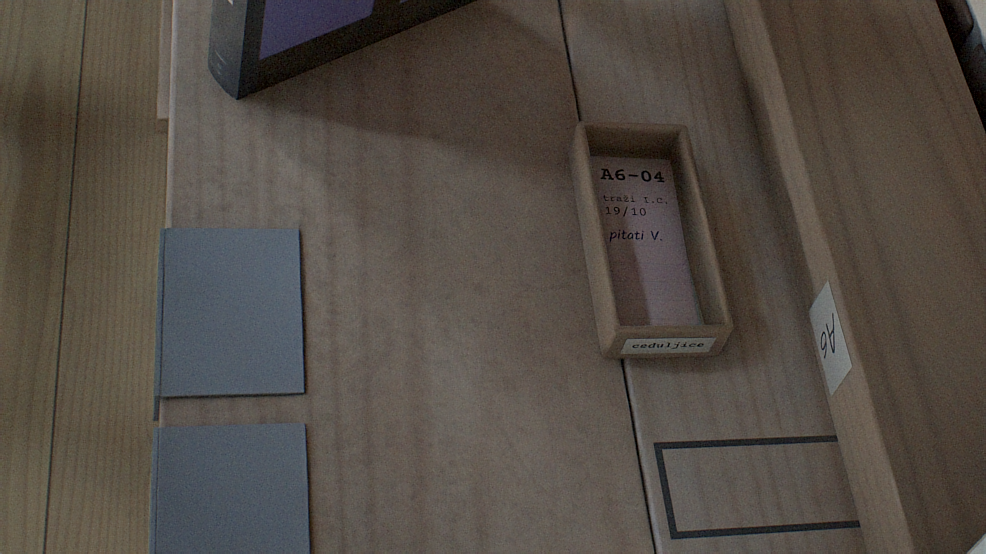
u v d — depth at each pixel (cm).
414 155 80.3
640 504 71.2
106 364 150.8
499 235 78.6
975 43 93.8
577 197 81.0
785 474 74.5
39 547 137.7
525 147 82.8
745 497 73.0
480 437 71.0
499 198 80.1
